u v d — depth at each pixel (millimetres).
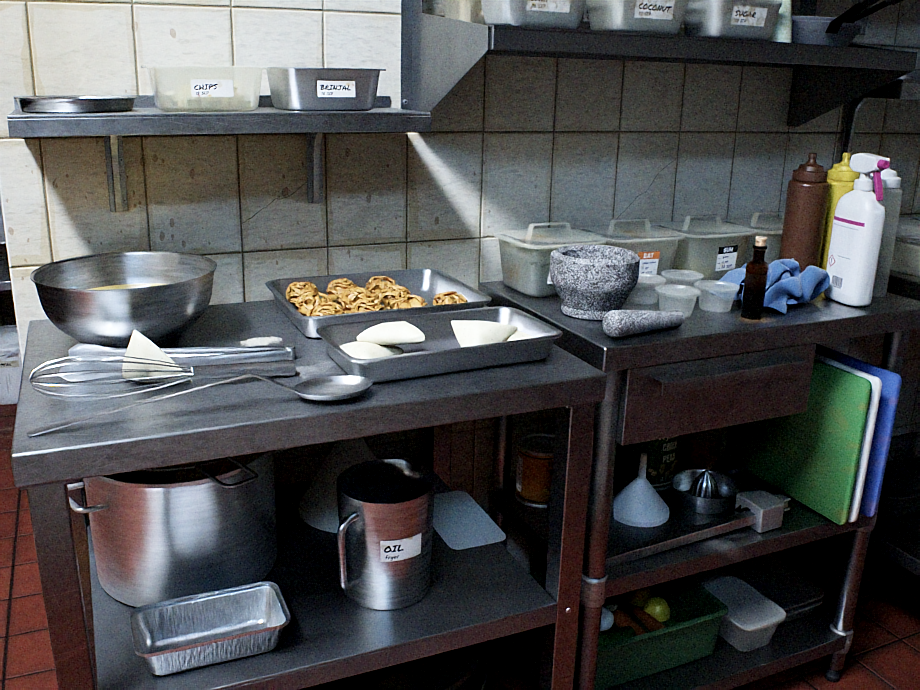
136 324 1154
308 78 1284
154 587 1204
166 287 1155
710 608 1738
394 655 1172
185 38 1356
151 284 1360
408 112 1338
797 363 1443
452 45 1353
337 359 1163
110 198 1373
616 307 1431
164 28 1340
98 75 1320
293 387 1044
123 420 977
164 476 1432
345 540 1233
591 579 1447
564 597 1271
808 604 1840
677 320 1384
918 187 2141
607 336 1341
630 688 1630
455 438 1780
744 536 1602
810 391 1673
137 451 936
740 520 1597
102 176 1364
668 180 1817
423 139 1569
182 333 1251
